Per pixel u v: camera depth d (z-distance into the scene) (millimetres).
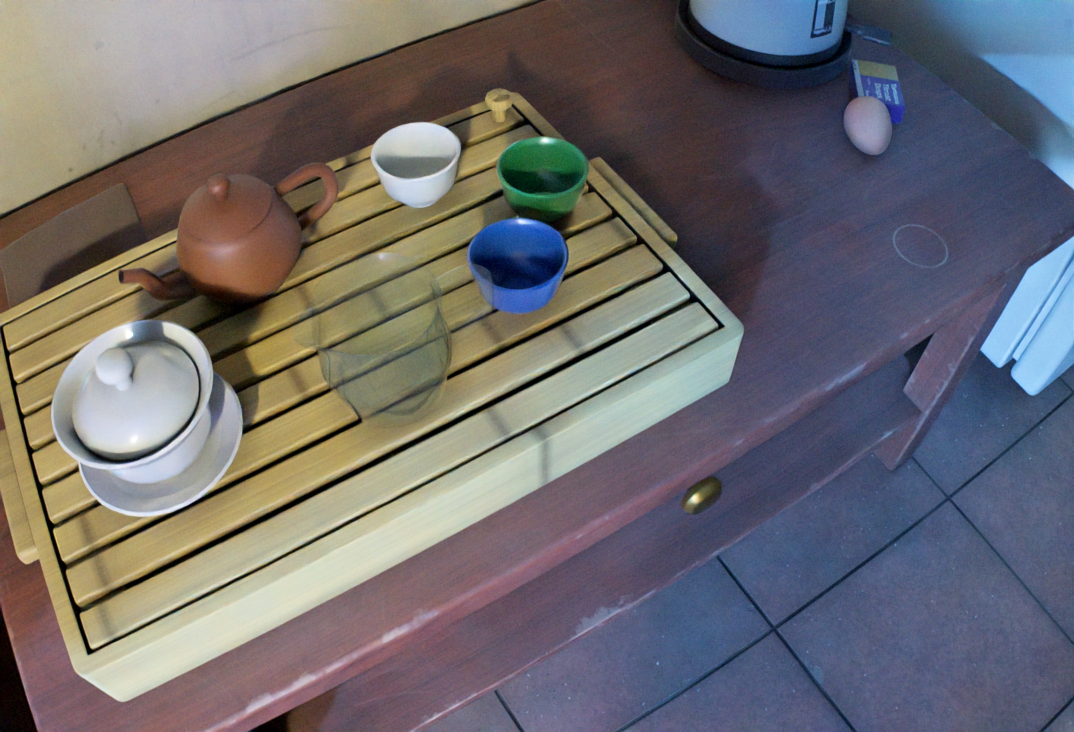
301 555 465
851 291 655
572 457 547
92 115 727
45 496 481
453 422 575
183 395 451
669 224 693
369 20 830
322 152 744
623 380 541
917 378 961
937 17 963
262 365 540
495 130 673
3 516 533
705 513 904
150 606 444
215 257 520
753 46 782
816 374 609
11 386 529
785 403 595
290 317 563
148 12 690
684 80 807
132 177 731
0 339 551
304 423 515
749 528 894
